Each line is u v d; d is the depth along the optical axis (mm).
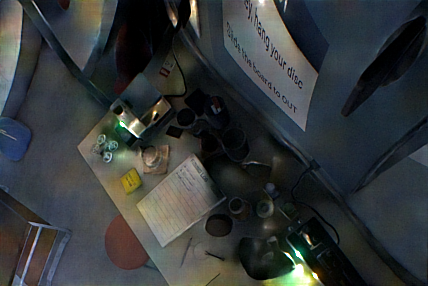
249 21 342
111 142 1043
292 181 788
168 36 941
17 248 1811
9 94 2330
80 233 2126
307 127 361
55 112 2237
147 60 1199
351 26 242
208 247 906
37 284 2138
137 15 1261
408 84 228
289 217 778
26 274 2188
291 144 742
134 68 1192
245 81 432
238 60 406
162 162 947
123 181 1027
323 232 709
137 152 1004
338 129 301
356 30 240
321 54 268
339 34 250
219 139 854
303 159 731
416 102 230
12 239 1837
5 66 2236
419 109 231
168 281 974
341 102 274
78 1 923
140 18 1255
